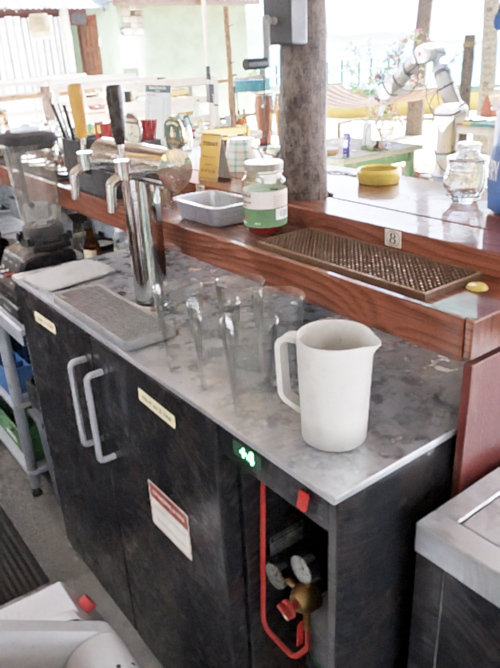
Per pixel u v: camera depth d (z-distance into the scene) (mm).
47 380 1714
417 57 3910
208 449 1057
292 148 1376
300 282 1104
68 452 1747
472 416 910
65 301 1440
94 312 1371
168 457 1201
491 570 779
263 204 1262
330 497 811
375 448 900
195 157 2031
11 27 8865
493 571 777
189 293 1508
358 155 4547
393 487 888
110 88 1139
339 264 1079
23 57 9076
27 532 2189
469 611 833
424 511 960
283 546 1219
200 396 1058
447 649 889
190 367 1156
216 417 997
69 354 1502
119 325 1342
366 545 890
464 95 6403
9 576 2000
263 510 1126
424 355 1158
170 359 1190
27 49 9088
